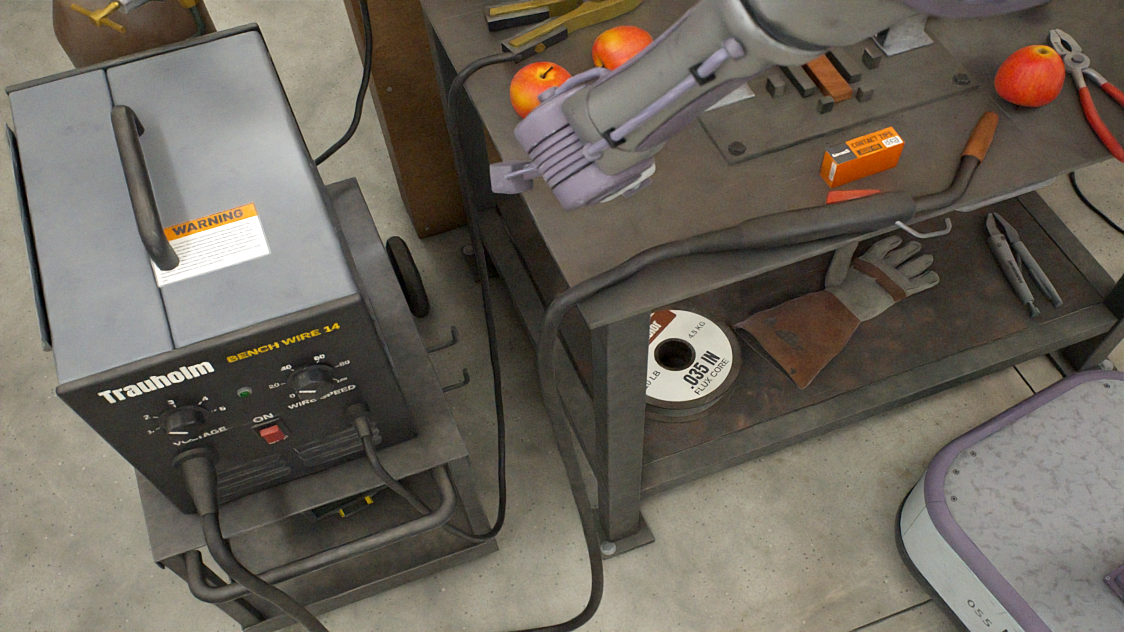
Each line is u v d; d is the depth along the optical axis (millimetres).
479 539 1459
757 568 1702
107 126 1141
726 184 1067
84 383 960
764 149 1081
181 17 1270
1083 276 1763
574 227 1042
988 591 1435
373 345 1076
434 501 1641
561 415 1132
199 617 1684
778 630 1646
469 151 1731
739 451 1602
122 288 1021
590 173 664
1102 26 1177
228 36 1218
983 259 1781
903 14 491
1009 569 1427
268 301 1007
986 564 1433
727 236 998
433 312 1995
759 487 1779
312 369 1063
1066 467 1507
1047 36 1167
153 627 1678
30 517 1788
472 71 1145
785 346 1667
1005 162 1072
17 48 2434
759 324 1692
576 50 1181
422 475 1666
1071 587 1411
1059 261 1774
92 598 1707
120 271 1032
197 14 1199
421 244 2085
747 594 1679
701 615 1663
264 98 1158
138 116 1148
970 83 1124
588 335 1720
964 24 1185
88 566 1737
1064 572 1423
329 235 1050
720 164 1082
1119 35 1169
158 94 1166
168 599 1702
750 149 1082
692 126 1112
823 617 1655
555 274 1790
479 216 1869
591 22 1196
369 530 1618
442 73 1563
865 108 1108
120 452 1074
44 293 1021
